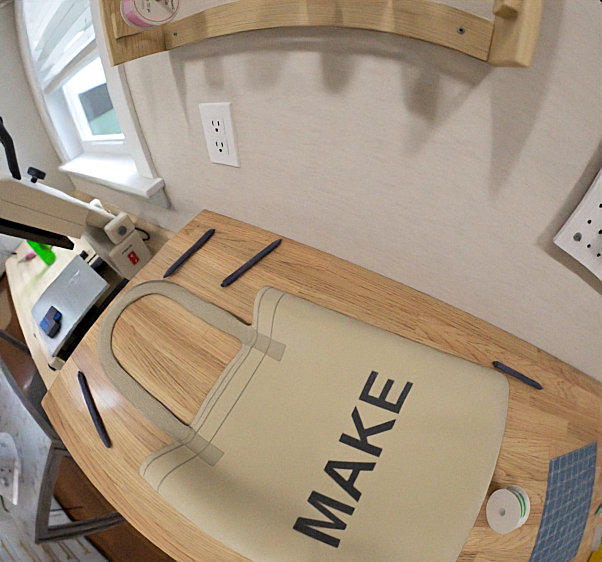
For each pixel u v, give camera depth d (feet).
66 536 0.635
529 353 0.971
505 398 0.711
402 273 1.236
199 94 0.929
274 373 0.969
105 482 0.618
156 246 2.152
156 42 0.643
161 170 1.570
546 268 0.700
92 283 1.486
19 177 0.650
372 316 1.157
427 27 0.360
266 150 1.059
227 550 0.525
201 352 1.043
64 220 0.990
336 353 0.892
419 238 1.019
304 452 0.790
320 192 1.113
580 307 0.653
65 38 0.705
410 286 1.274
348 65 0.602
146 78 0.925
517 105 0.401
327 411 0.876
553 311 0.790
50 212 0.880
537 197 0.559
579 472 0.411
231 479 0.662
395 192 0.916
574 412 0.675
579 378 0.794
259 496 0.620
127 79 0.959
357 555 0.441
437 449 0.695
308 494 0.657
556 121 0.336
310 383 0.920
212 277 1.297
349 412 0.857
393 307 1.186
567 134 0.333
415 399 0.802
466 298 1.106
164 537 0.519
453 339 1.066
